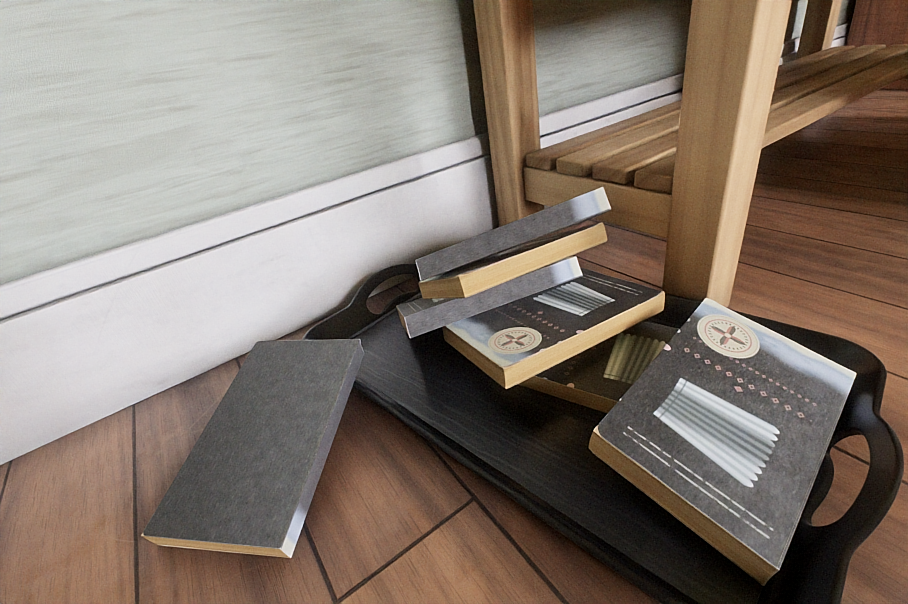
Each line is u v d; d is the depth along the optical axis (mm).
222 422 359
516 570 265
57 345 405
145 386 462
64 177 378
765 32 306
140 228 423
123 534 327
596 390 346
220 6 398
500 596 254
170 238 431
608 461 277
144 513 341
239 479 318
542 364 344
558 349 347
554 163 534
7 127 347
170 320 453
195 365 484
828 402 293
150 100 393
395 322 512
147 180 413
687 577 243
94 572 304
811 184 683
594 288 426
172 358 468
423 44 519
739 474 255
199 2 388
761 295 460
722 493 246
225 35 407
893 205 586
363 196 538
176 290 446
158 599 282
